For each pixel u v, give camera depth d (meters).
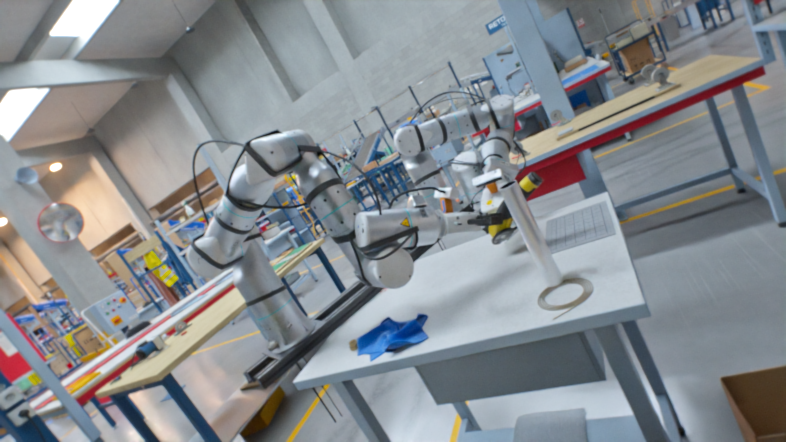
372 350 1.046
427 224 0.975
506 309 0.908
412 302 1.212
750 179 2.205
